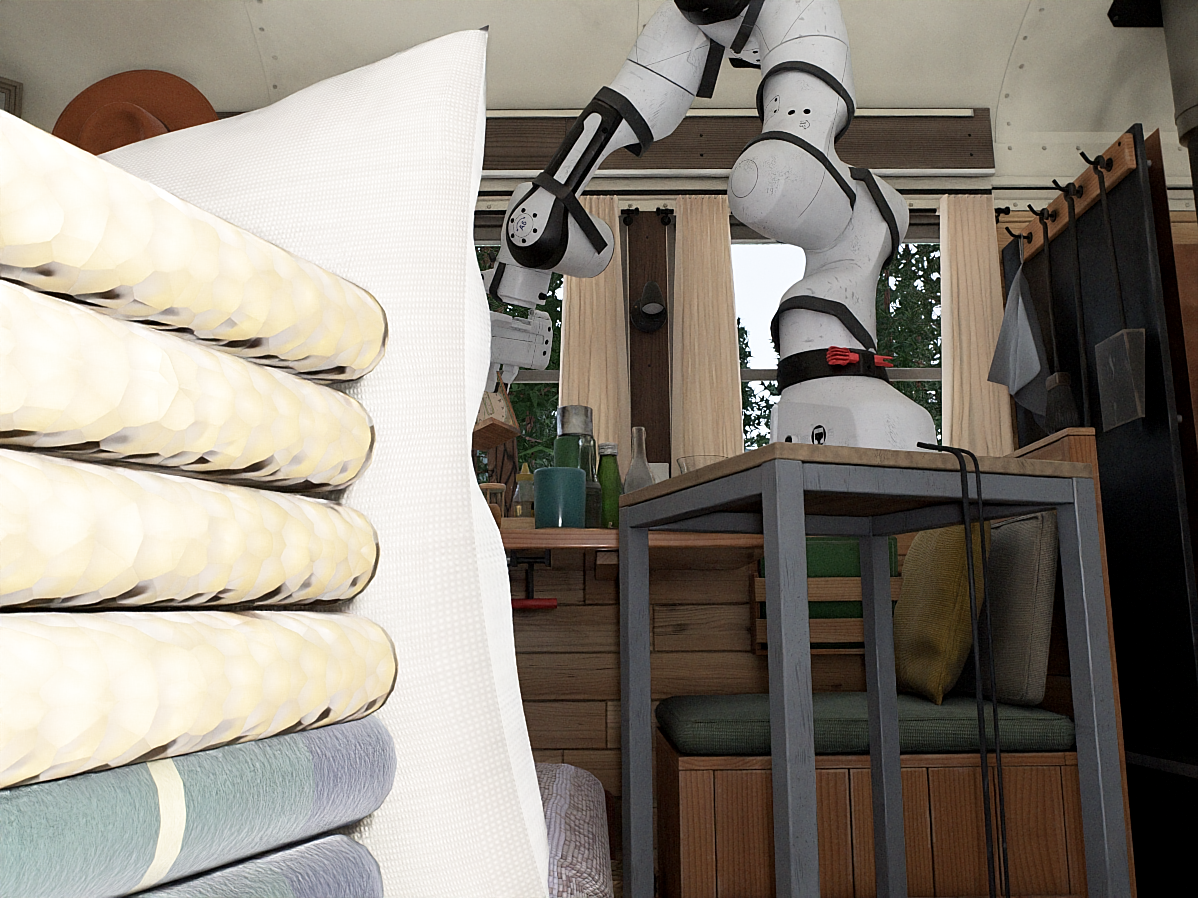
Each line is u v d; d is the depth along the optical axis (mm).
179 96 2111
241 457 173
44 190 133
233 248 167
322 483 198
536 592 2031
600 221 1497
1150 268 1581
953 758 1463
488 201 2183
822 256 1226
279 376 182
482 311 300
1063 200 1838
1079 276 1741
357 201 272
